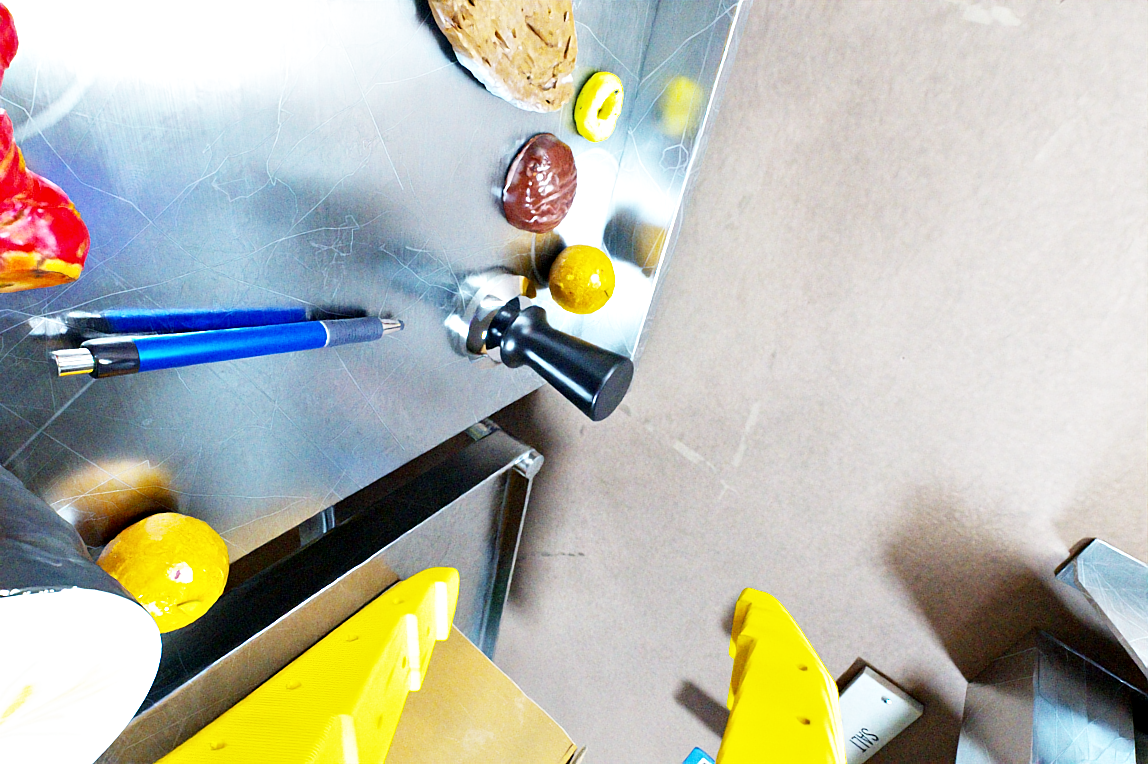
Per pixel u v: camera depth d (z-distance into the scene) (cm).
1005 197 28.8
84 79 14.4
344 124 20.8
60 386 17.5
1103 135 25.7
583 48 29.0
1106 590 30.6
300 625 39.2
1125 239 26.5
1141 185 25.5
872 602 42.1
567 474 57.9
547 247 35.4
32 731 12.8
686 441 47.2
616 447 52.3
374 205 23.7
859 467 38.9
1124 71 24.4
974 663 38.9
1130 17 23.6
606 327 43.0
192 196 17.9
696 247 40.3
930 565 38.3
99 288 17.1
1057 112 26.4
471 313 31.7
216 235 19.1
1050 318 29.4
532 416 57.9
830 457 39.9
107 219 16.4
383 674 7.3
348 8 18.9
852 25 30.0
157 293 18.5
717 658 54.6
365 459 31.4
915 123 29.9
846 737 47.1
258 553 53.2
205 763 5.5
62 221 13.8
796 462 41.7
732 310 40.4
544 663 75.1
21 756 12.8
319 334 23.2
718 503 47.5
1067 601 33.9
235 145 18.2
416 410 32.9
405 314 28.3
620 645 63.3
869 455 38.2
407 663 8.4
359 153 21.9
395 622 8.0
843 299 35.5
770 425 41.9
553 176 29.4
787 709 6.7
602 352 30.3
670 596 55.3
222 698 36.2
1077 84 25.6
